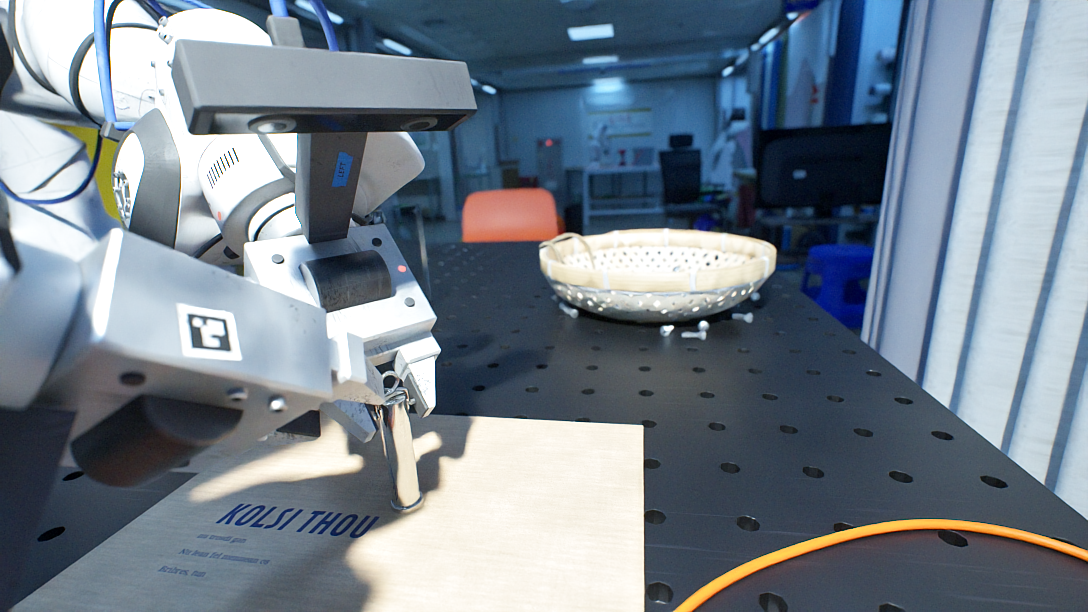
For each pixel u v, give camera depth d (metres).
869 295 0.817
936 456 0.321
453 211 9.199
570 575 0.238
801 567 0.241
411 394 0.288
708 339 0.539
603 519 0.274
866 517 0.271
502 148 11.954
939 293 0.594
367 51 5.671
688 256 0.780
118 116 0.459
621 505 0.284
